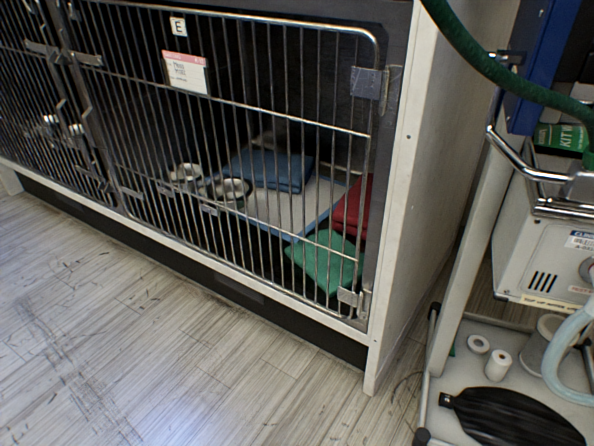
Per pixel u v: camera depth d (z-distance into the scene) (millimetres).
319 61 680
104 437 1070
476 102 1007
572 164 458
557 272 556
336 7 631
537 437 896
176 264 1540
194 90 880
